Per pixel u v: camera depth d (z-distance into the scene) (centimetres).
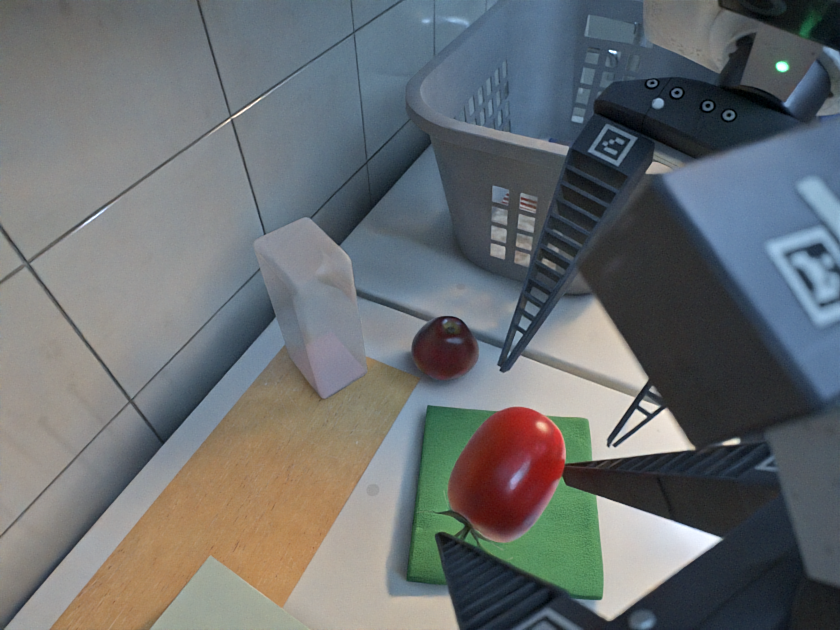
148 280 52.8
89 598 47.5
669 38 31.1
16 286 40.8
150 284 53.3
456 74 69.9
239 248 64.0
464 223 69.9
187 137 51.3
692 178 9.0
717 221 8.7
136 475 60.3
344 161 79.0
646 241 9.5
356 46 72.0
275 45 57.9
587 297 71.7
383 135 87.3
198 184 54.7
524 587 17.5
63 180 41.5
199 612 42.7
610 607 46.6
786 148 10.0
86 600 47.4
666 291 9.5
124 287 50.4
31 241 40.7
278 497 53.8
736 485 18.7
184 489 54.5
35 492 48.4
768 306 8.1
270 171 64.5
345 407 60.8
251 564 49.5
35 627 45.9
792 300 8.3
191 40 47.9
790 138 10.1
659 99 26.5
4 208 38.1
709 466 21.7
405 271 75.6
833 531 10.3
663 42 31.7
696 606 12.2
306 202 73.6
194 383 64.5
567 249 28.9
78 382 49.1
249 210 63.4
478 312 70.2
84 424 51.2
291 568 49.2
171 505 53.4
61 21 37.3
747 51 25.8
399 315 70.1
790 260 8.6
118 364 52.8
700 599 12.4
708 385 9.3
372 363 64.9
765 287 8.3
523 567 47.9
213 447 57.7
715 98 25.8
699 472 21.4
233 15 51.3
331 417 60.0
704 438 9.8
